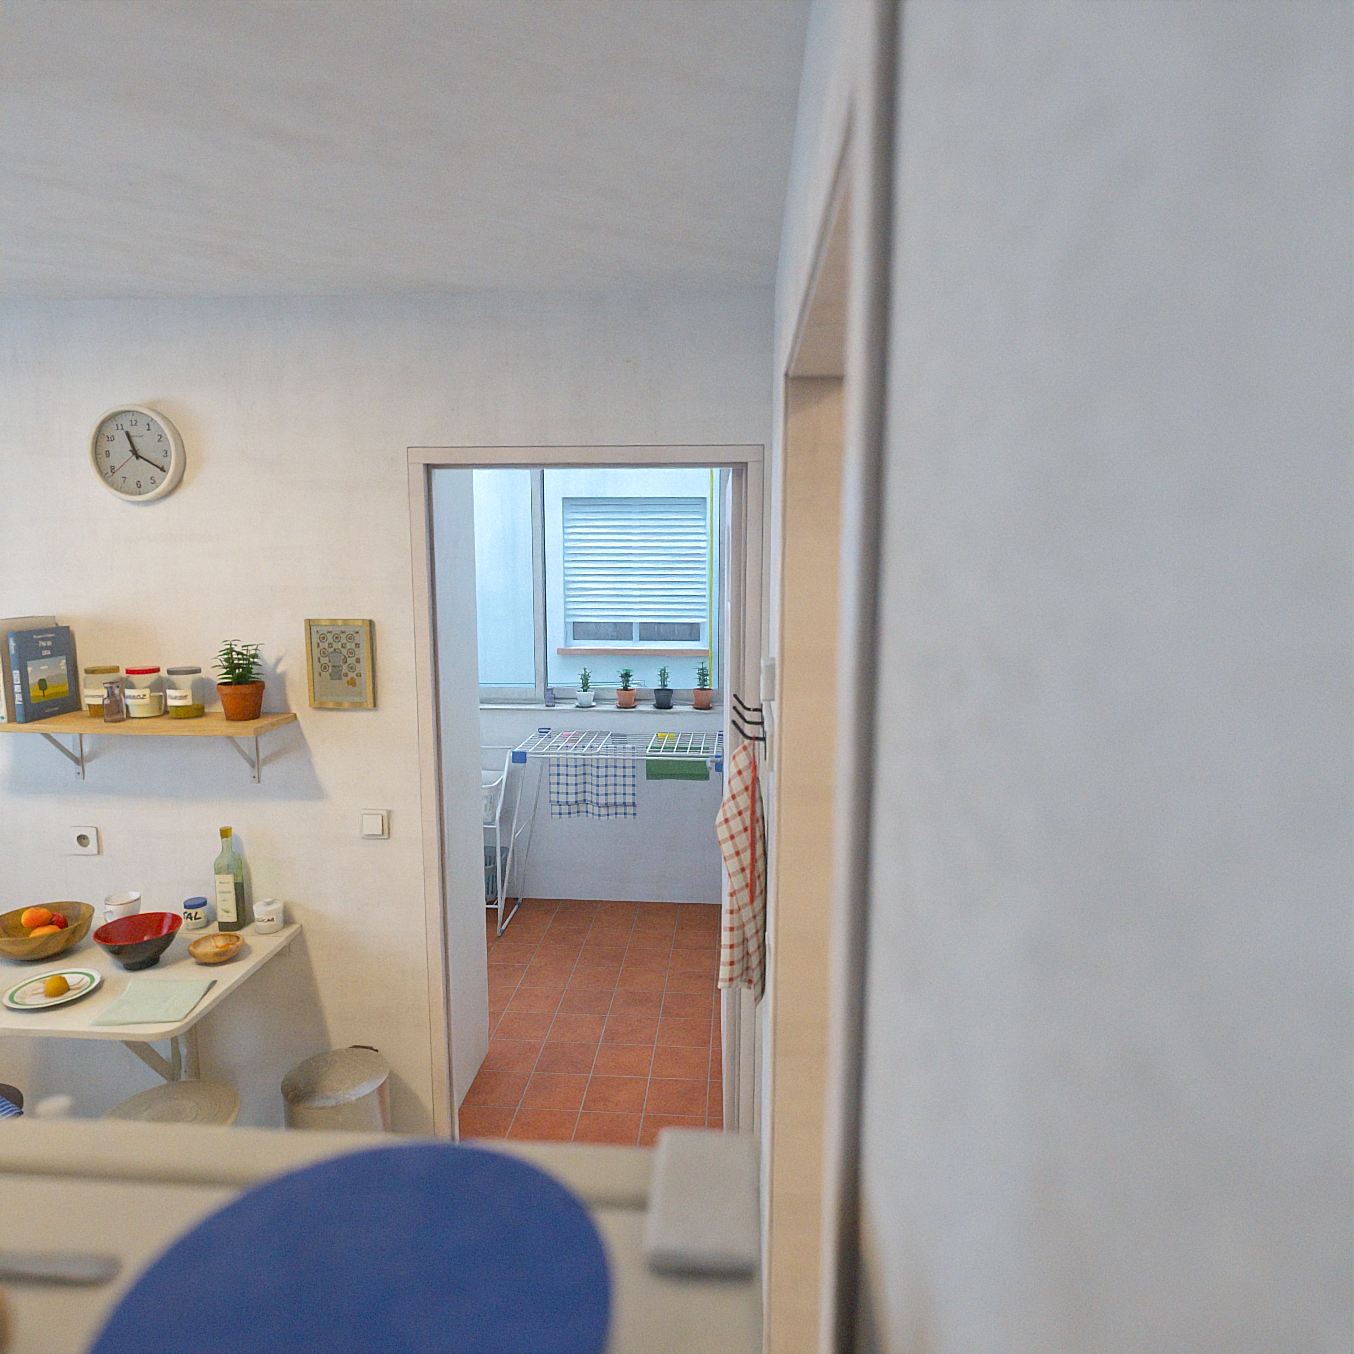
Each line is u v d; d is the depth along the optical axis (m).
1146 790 0.167
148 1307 0.350
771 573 2.242
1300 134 0.123
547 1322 0.344
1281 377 0.127
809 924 1.540
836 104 0.617
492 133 1.425
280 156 1.509
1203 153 0.149
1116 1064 0.178
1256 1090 0.130
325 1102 2.328
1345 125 0.114
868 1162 0.506
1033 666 0.232
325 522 2.418
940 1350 0.326
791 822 1.517
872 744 0.497
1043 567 0.225
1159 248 0.164
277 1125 2.688
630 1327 0.429
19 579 2.505
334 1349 0.331
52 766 2.577
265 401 2.384
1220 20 0.144
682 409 2.308
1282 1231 0.124
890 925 0.443
